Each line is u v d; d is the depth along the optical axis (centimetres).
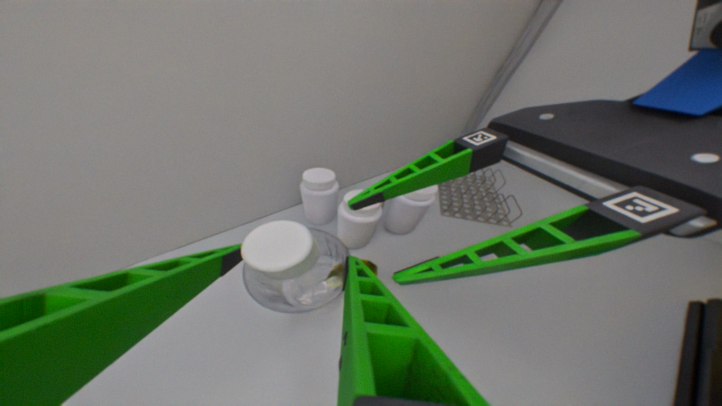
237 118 30.1
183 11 20.1
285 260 8.2
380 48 34.4
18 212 24.3
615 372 29.5
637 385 28.5
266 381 27.1
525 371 29.1
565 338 32.5
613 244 7.5
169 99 24.4
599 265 43.4
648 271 42.8
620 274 42.0
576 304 36.8
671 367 30.2
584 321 34.6
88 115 21.7
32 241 27.2
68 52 18.3
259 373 27.7
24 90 18.5
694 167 7.5
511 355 30.5
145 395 25.6
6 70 17.3
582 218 8.5
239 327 31.7
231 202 41.0
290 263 8.1
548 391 27.6
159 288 5.9
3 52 16.6
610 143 9.2
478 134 12.8
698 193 7.2
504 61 58.1
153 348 29.2
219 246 42.8
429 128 62.3
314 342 30.6
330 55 30.8
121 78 21.1
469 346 31.1
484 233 48.9
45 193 24.4
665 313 36.3
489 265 8.1
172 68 22.6
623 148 8.8
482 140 12.4
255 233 9.1
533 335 32.7
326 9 26.4
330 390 26.7
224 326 31.7
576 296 37.9
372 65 35.9
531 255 7.7
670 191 7.8
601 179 9.4
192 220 39.0
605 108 10.7
